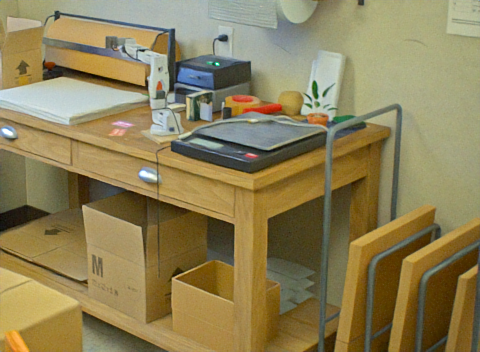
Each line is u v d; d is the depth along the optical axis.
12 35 3.653
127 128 3.247
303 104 3.360
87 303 3.482
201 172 2.854
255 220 2.796
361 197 3.265
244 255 2.841
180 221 3.332
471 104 3.017
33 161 4.724
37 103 3.461
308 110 3.337
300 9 3.198
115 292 3.412
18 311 1.794
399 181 3.262
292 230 3.641
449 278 2.928
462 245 2.931
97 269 3.464
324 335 3.065
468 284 2.610
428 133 3.146
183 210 3.528
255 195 2.773
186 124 3.286
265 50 3.555
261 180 2.746
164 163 2.959
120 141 3.099
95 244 3.441
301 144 2.913
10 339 1.525
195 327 3.177
